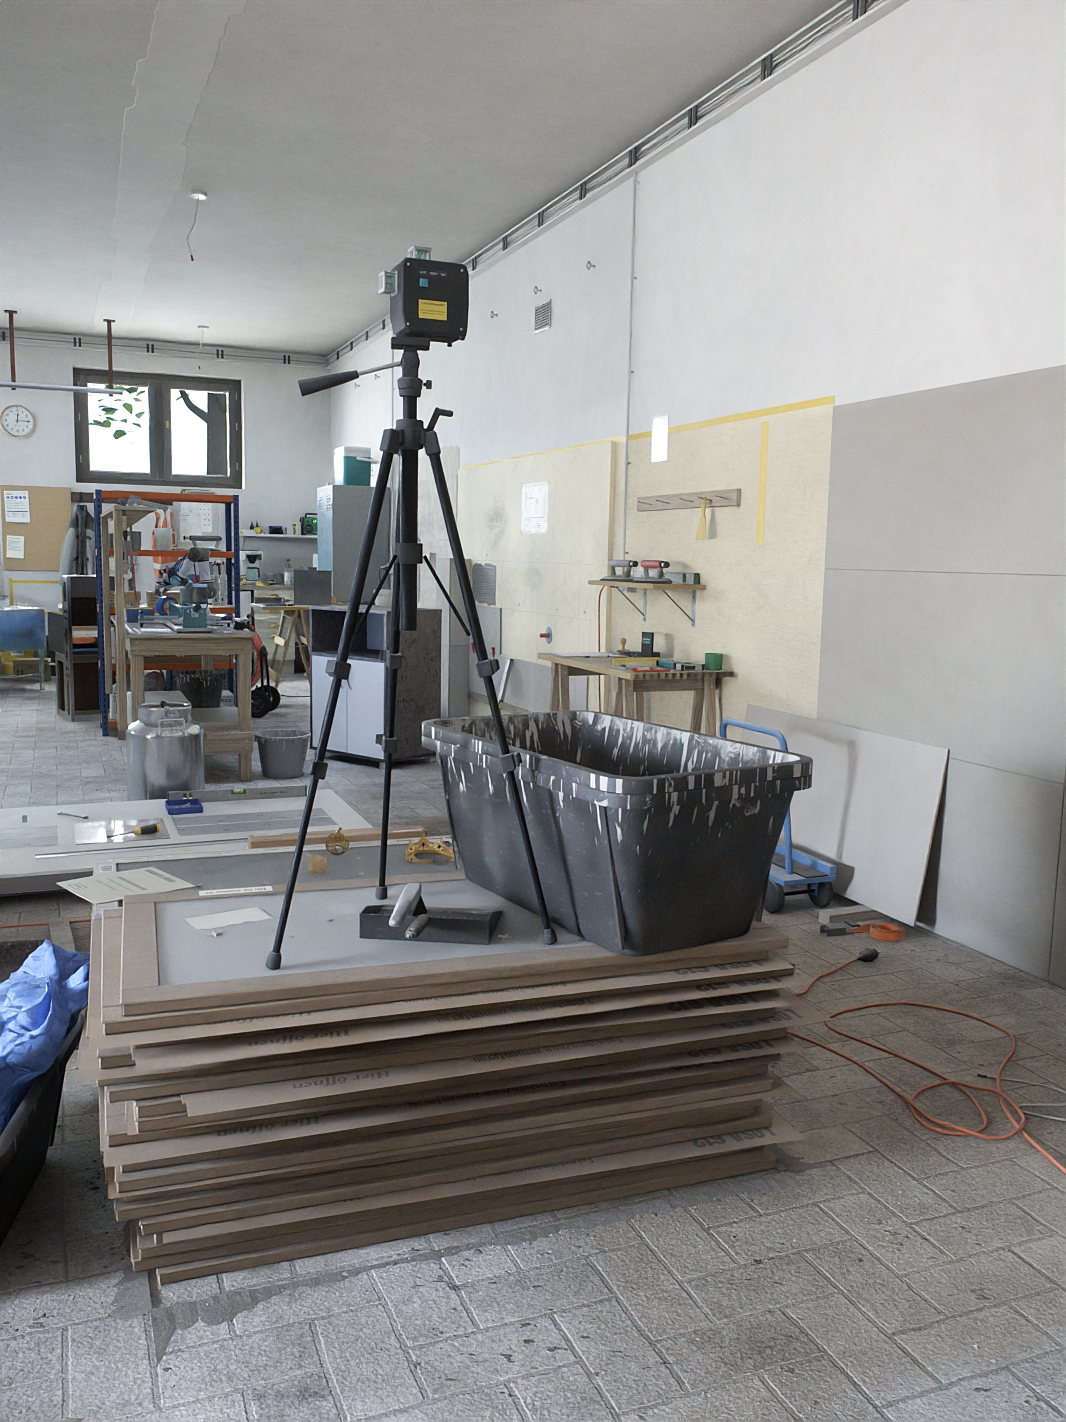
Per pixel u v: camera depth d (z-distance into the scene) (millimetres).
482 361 7812
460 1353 1803
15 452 10982
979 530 3655
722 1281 1997
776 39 4502
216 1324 1859
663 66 4770
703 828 2071
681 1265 2040
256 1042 1879
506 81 4953
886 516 4061
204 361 11517
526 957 2077
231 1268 1991
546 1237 2115
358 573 2010
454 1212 2131
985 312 3621
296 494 12027
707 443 5172
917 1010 3228
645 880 2035
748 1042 2235
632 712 4934
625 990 2115
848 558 4262
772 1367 1786
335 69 4866
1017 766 3541
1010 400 3521
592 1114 2132
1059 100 3333
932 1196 2279
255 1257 2003
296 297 9247
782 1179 2326
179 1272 1960
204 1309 1891
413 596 2073
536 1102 2113
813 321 4433
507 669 7336
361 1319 1878
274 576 11847
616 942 2089
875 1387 1747
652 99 5115
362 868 3654
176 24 4473
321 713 6948
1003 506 3560
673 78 4887
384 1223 2086
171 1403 1685
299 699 9742
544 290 6806
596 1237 2118
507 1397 1711
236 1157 1931
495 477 7569
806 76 4425
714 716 5087
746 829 2131
